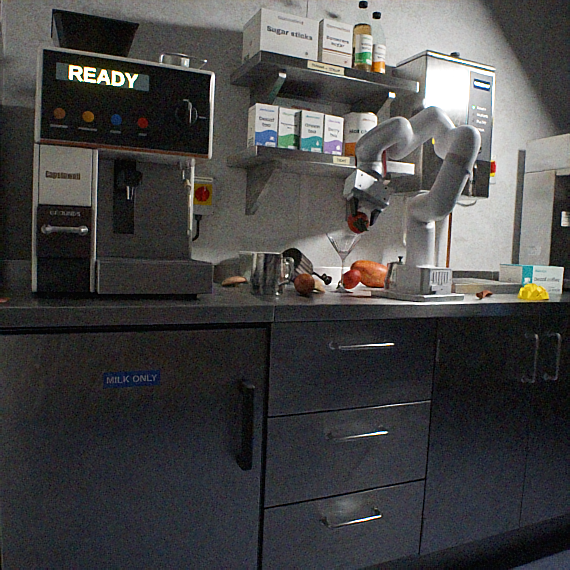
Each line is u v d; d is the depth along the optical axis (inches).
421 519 59.28
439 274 57.96
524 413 64.65
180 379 46.30
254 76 66.87
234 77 69.04
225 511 49.14
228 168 71.95
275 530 51.60
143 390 45.05
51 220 44.74
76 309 41.42
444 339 58.22
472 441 61.39
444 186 54.73
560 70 96.47
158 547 46.75
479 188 79.45
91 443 43.62
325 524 52.89
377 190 55.80
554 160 85.57
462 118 77.02
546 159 87.00
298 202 76.66
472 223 90.44
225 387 48.09
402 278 59.44
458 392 59.77
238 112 71.83
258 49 63.61
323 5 75.58
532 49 93.10
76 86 44.85
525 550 71.61
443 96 75.27
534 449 66.06
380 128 56.23
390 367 55.53
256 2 71.46
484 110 78.48
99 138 46.03
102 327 45.21
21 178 61.64
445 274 58.66
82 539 43.93
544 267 75.85
